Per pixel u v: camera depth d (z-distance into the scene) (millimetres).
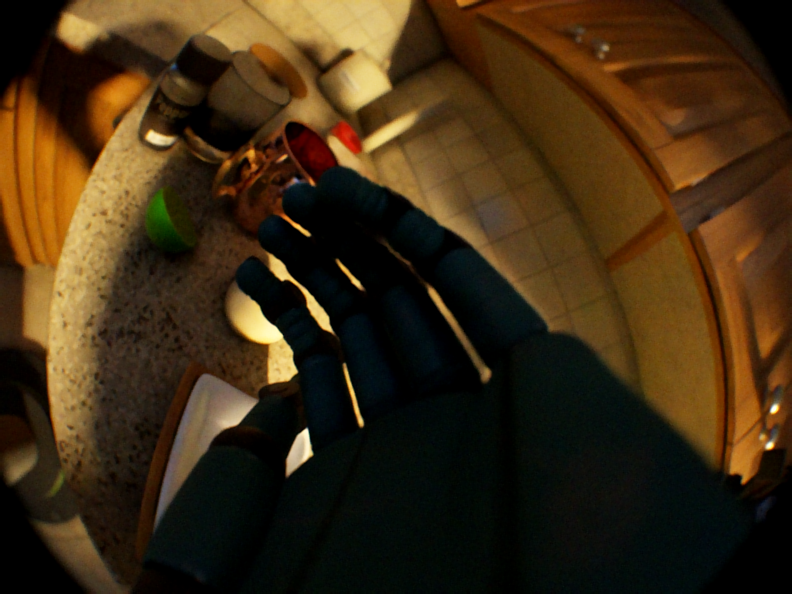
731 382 83
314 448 59
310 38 513
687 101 115
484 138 594
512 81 418
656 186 179
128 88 132
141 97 105
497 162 570
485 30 340
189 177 164
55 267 274
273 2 340
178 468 64
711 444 91
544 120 401
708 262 124
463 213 596
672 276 200
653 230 220
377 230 63
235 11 257
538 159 519
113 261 91
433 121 678
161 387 102
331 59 617
